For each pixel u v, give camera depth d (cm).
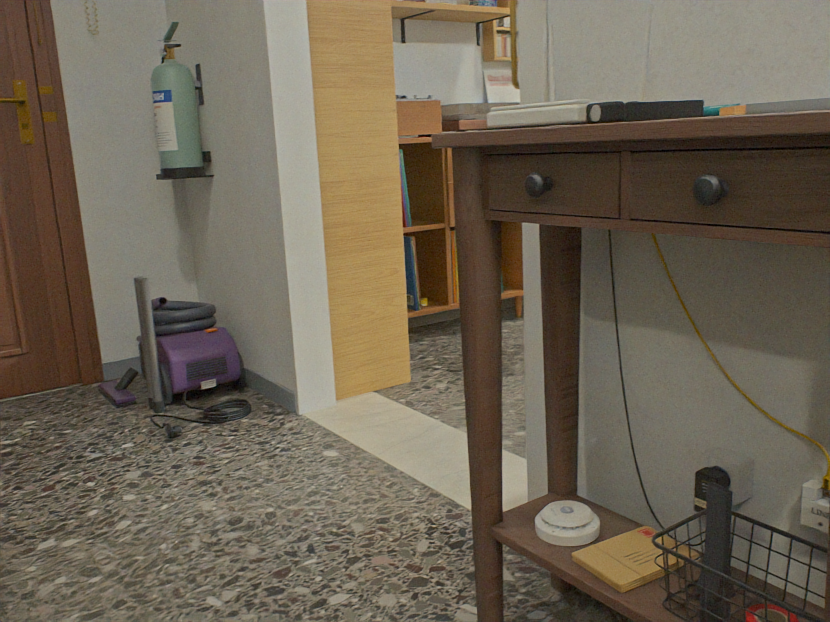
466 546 163.4
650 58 119.2
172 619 143.1
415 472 200.6
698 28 111.7
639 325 129.5
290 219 236.1
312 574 155.7
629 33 121.6
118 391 272.7
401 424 235.1
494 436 127.5
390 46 251.5
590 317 138.3
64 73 273.8
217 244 285.7
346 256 253.9
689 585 110.4
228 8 243.6
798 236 78.3
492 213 116.6
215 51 257.7
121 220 292.4
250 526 176.8
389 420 238.9
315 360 248.5
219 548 167.7
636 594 109.4
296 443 224.8
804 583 112.3
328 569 157.3
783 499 112.9
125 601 149.6
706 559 101.3
